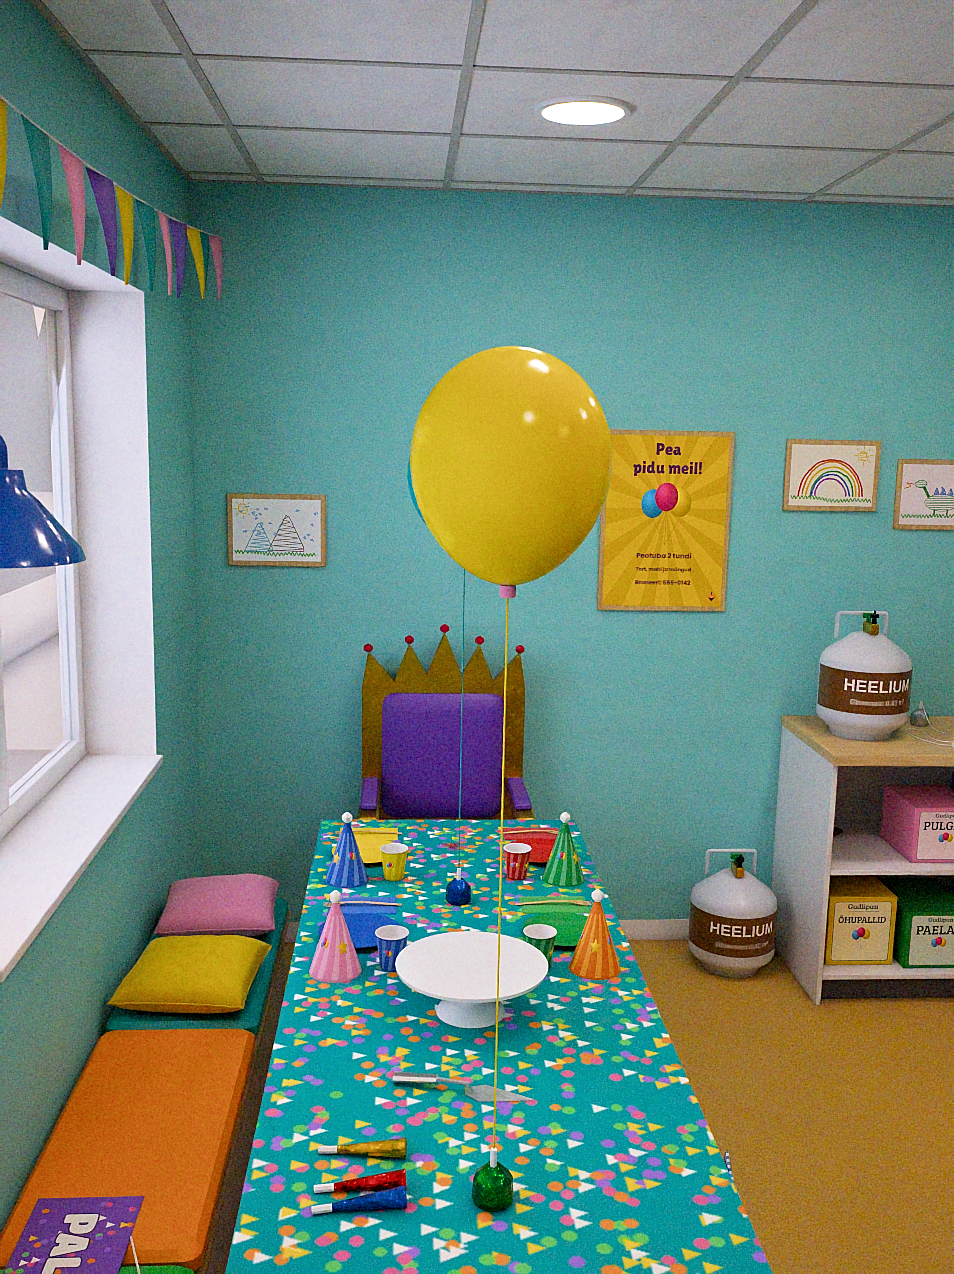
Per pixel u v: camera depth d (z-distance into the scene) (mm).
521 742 4094
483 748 4054
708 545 4129
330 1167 1855
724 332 4020
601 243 3945
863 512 4158
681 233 3955
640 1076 2137
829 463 4106
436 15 2266
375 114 2986
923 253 4017
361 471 4024
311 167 3608
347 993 2428
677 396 4047
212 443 3977
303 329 3932
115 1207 2125
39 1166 2247
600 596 4136
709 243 3967
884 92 2706
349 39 2416
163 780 3542
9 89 2112
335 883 2992
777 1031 3727
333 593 4090
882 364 4073
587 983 2494
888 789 4087
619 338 4002
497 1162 1781
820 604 4205
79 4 2247
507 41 2408
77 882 2608
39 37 2281
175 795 3733
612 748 4249
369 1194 1757
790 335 4036
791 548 4164
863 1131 3197
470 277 3937
